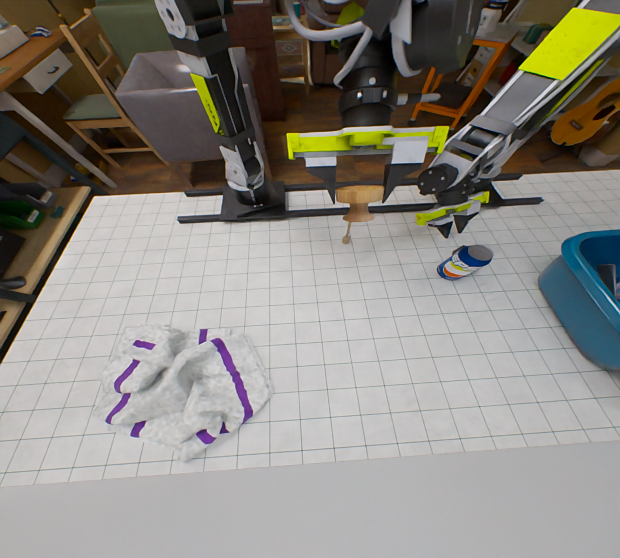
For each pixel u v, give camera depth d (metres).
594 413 0.406
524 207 0.659
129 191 1.780
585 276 0.387
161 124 1.264
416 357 0.456
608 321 0.376
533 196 0.681
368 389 0.429
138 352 0.443
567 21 0.298
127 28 1.784
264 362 0.455
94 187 1.499
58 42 1.440
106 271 0.567
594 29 0.288
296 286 0.540
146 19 1.746
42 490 0.347
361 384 0.433
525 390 0.425
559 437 0.389
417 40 0.182
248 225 0.637
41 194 1.422
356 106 0.232
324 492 0.296
